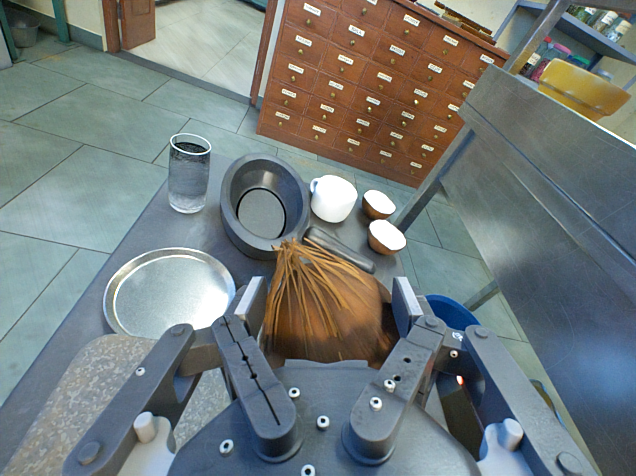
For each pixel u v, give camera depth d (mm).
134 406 90
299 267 160
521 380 96
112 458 77
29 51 1655
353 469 73
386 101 1806
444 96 1789
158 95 1837
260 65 2070
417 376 92
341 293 156
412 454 76
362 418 77
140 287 423
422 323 123
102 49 1954
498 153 511
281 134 1955
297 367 104
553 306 392
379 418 77
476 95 612
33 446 237
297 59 1643
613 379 315
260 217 585
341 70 1656
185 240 511
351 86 1744
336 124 1903
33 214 990
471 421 669
